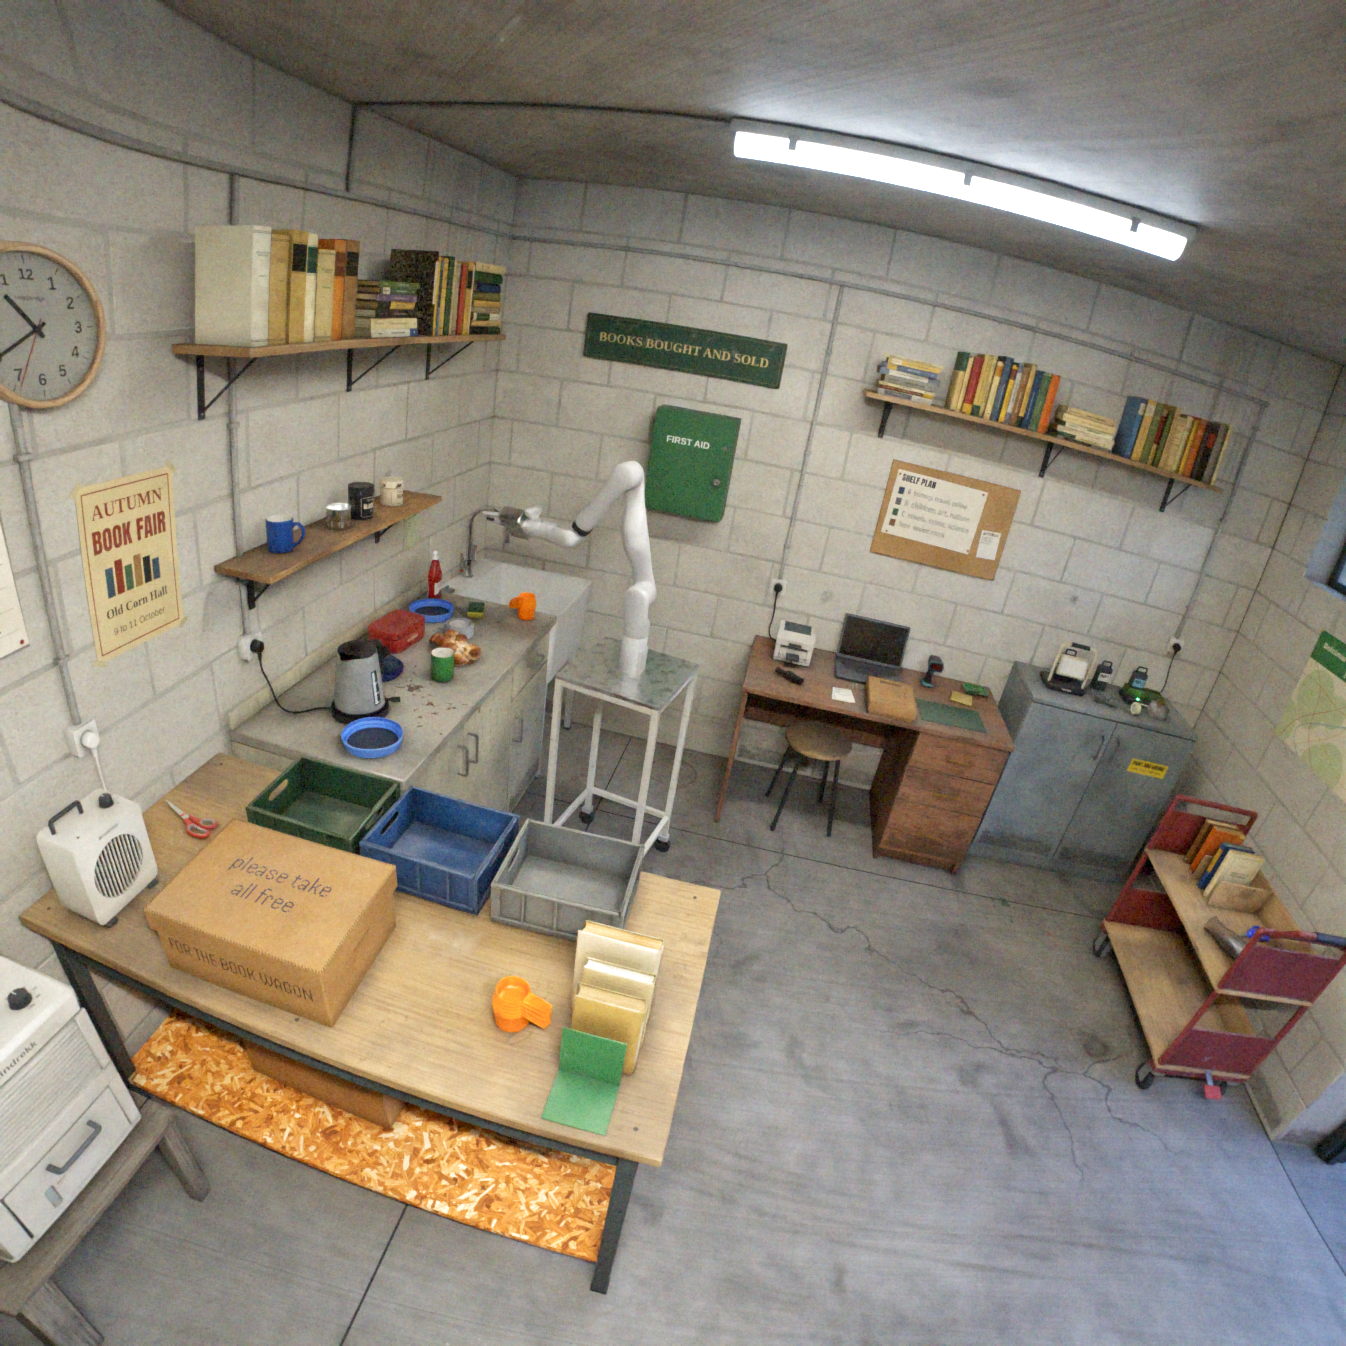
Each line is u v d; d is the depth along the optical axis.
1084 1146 2.156
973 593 3.402
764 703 3.784
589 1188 1.688
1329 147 0.968
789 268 2.922
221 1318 1.378
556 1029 1.411
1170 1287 1.730
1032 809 3.381
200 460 1.671
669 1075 1.358
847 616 3.509
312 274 1.552
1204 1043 2.203
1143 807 3.272
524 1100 1.257
